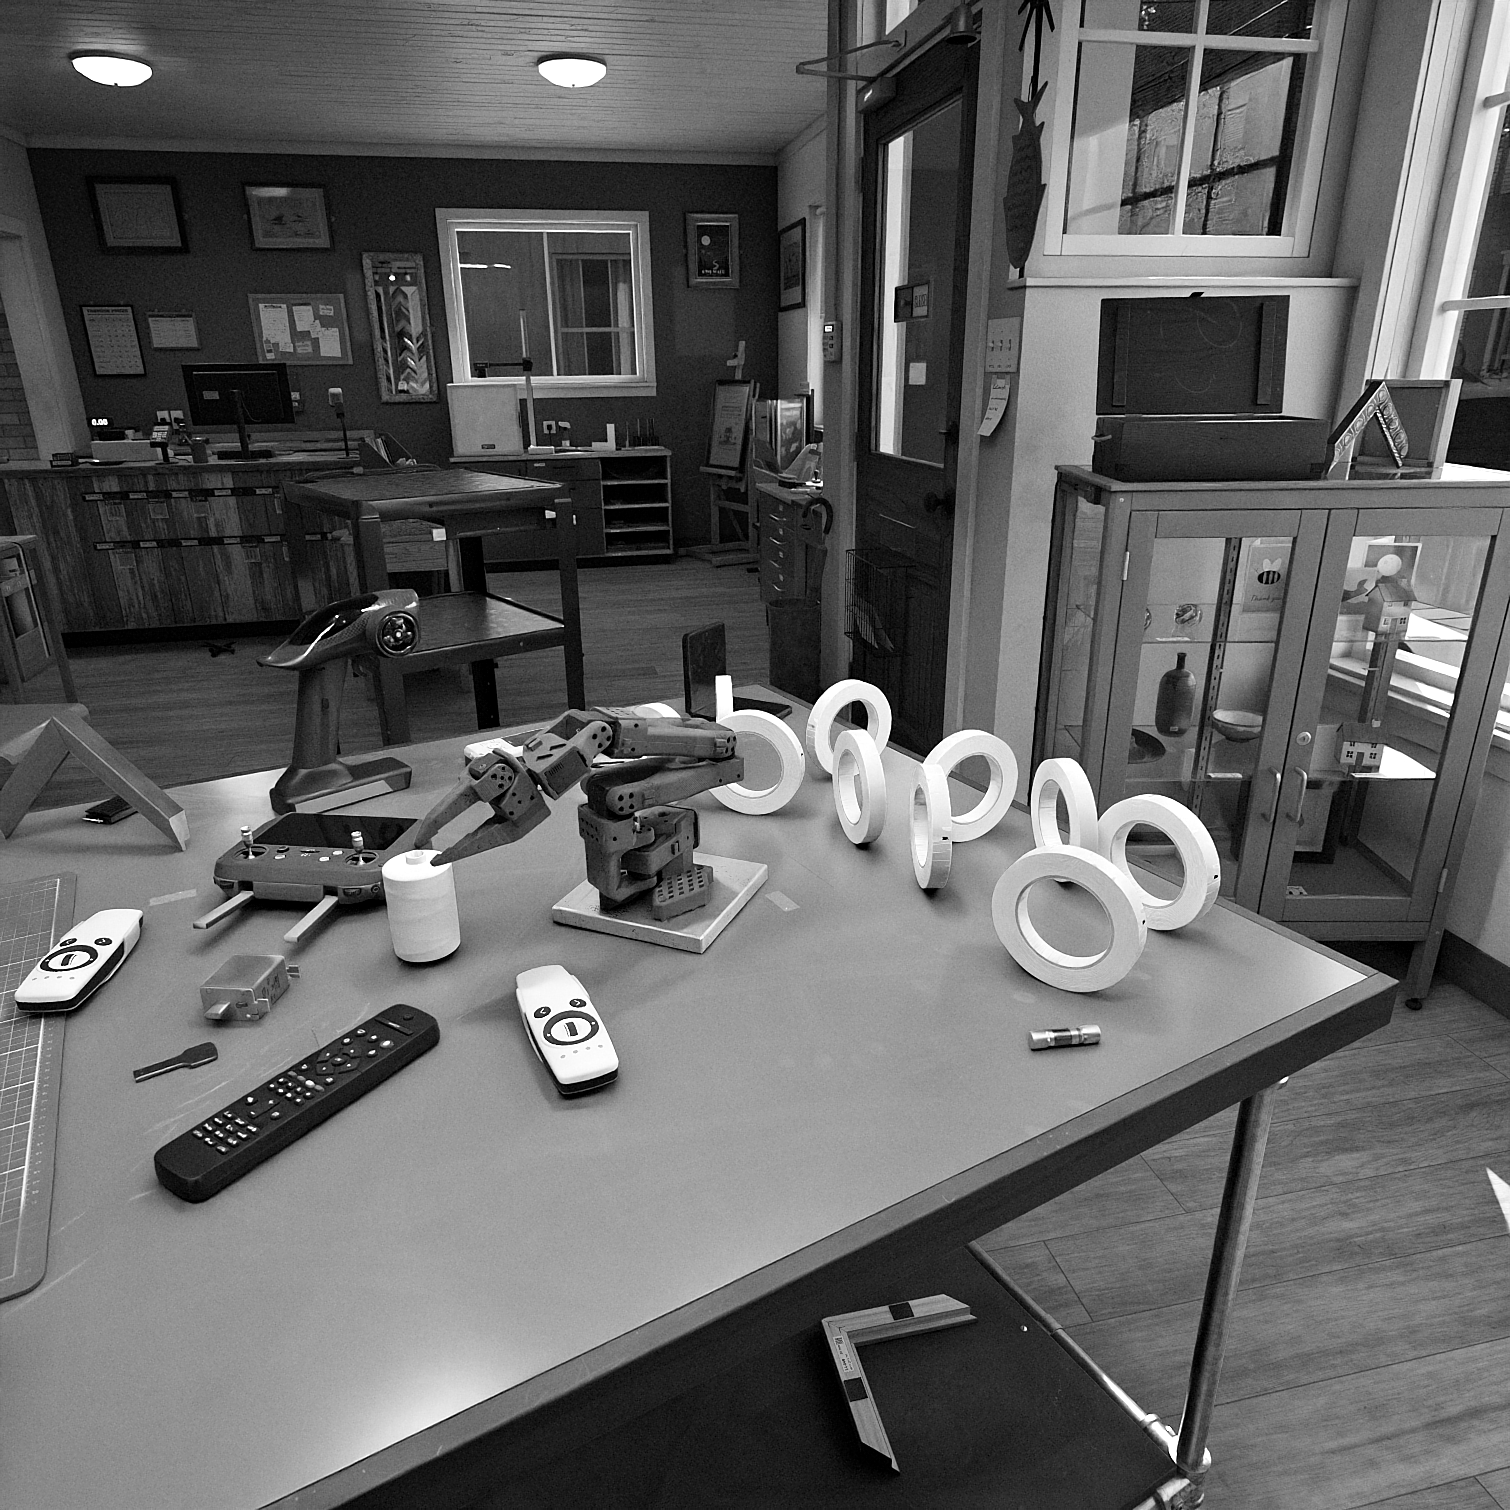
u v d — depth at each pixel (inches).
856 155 128.63
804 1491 41.93
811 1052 30.58
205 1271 23.41
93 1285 23.09
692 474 312.34
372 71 203.53
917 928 37.22
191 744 158.58
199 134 254.60
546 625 114.86
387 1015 31.32
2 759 153.50
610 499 297.88
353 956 35.96
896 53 113.16
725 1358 22.58
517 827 32.95
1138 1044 30.72
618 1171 26.15
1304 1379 57.35
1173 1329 60.43
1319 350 98.75
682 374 302.08
